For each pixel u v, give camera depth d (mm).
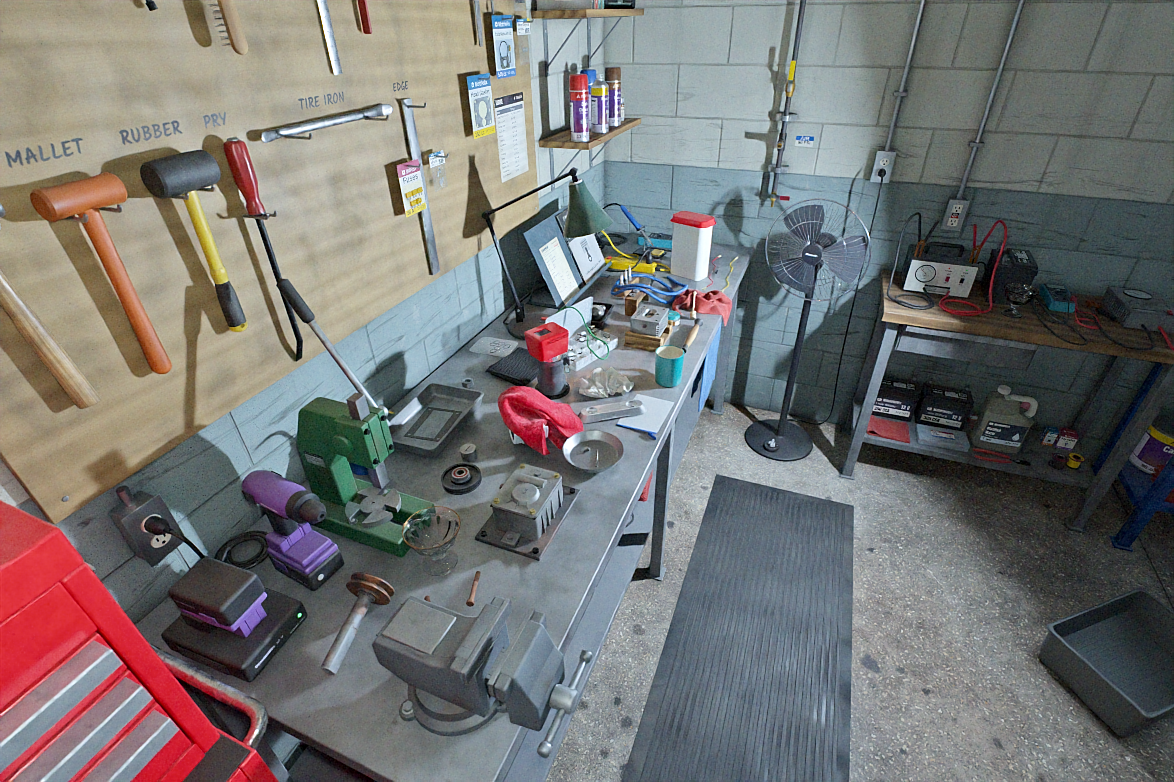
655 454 1418
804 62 2195
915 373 2661
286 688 927
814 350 2794
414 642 846
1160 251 2069
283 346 1205
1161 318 1938
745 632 1978
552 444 1442
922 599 2074
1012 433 2377
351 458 1079
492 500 1168
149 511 976
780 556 2250
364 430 1025
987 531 2333
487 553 1155
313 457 1146
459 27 1521
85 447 890
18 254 765
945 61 2029
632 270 2377
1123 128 1934
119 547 986
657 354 1612
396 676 942
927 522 2383
